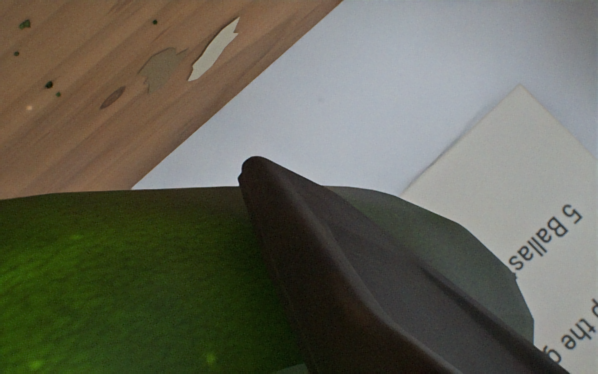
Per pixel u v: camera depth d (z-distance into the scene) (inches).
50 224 3.10
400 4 12.86
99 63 7.90
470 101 12.67
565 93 12.74
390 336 2.70
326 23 12.78
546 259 12.20
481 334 3.55
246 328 3.19
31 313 2.78
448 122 12.61
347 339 2.81
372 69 12.70
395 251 3.67
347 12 12.82
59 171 9.38
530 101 12.54
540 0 12.94
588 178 12.40
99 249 3.03
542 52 12.82
